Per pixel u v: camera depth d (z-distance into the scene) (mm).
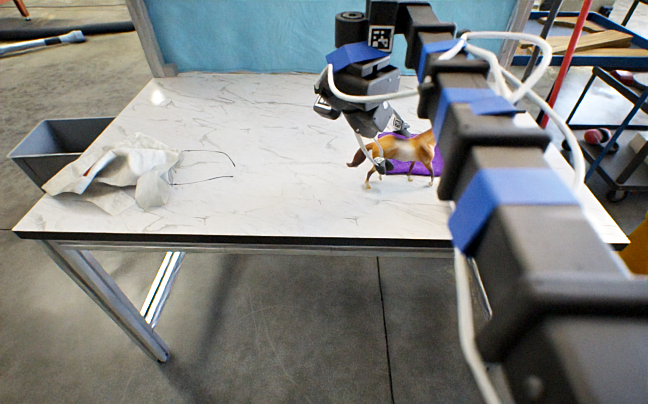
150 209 719
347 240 673
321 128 953
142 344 1101
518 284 120
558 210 154
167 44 1149
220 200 740
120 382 1166
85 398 1130
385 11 389
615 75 1762
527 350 125
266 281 1459
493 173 173
